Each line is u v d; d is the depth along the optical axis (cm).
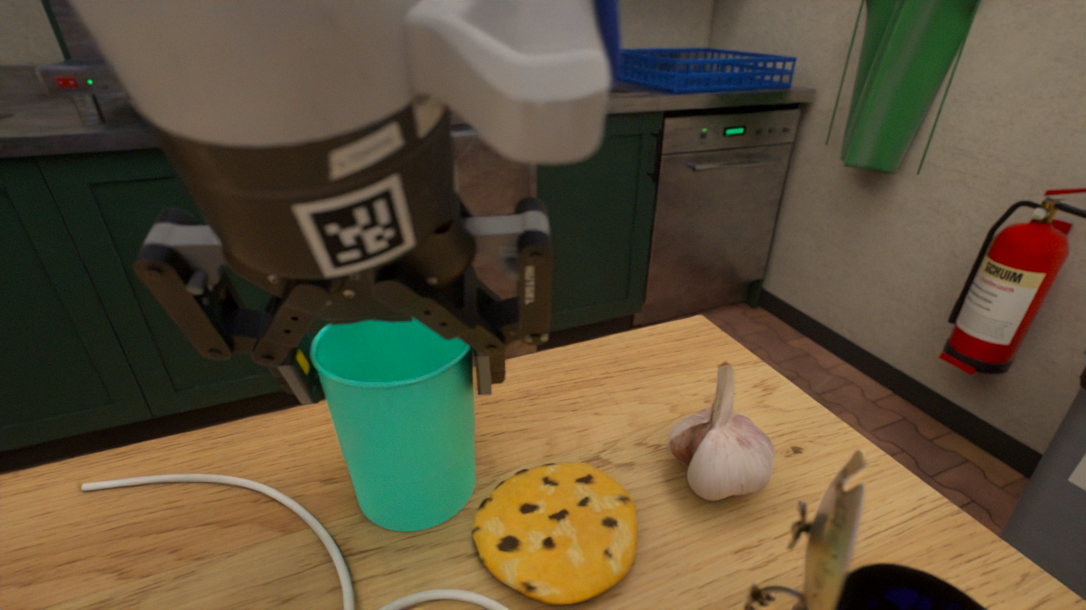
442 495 26.9
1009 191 140.8
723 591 24.7
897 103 154.1
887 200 172.0
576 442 33.3
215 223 13.8
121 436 157.2
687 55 221.0
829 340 203.5
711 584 25.0
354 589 24.7
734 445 27.6
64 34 126.4
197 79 10.0
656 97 163.6
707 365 40.5
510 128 10.8
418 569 25.6
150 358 142.9
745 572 25.6
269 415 35.2
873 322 184.9
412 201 14.3
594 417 35.3
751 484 27.5
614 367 40.3
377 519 27.3
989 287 134.1
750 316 227.9
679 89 171.6
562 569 24.1
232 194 12.4
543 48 10.4
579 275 187.1
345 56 10.5
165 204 128.8
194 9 9.1
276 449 32.5
